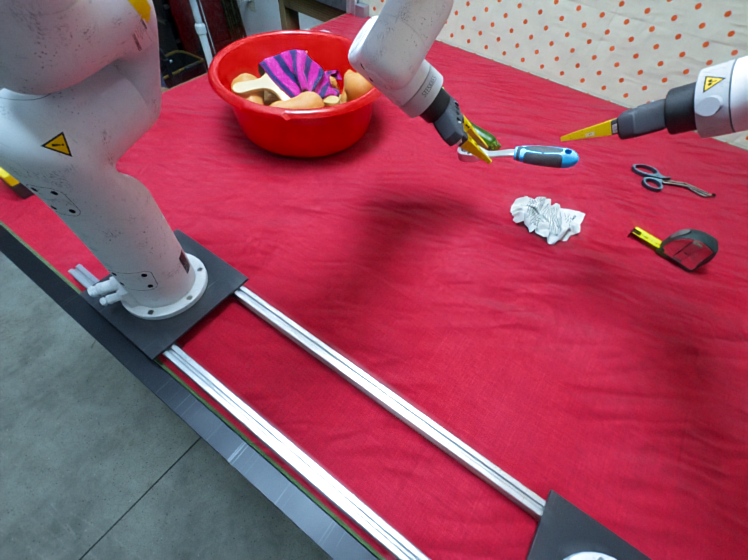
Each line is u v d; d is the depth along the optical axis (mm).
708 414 542
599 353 590
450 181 821
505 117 999
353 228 715
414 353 567
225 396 493
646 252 732
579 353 587
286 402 510
